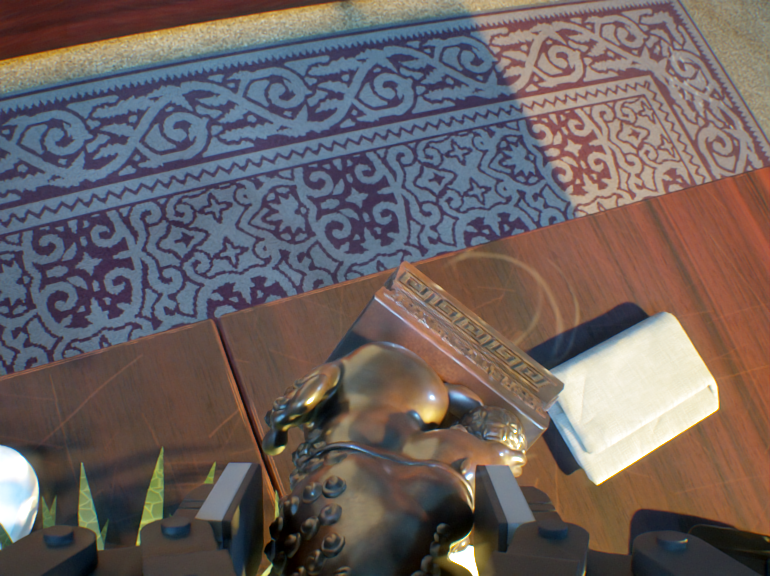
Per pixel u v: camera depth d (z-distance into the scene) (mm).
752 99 1442
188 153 1122
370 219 1143
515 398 230
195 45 1207
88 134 1099
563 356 439
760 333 476
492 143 1246
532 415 227
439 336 234
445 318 251
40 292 994
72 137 1092
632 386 416
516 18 1373
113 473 362
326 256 1104
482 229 1177
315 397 196
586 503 407
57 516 349
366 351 219
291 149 1161
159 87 1156
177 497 365
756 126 1406
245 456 379
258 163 1140
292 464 383
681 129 1355
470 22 1344
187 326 399
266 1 1201
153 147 1113
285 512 168
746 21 1537
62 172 1067
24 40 1073
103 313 1002
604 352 422
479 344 250
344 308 422
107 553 132
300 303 417
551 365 435
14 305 980
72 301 999
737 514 423
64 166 1072
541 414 231
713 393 433
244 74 1197
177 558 108
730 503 425
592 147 1290
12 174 1050
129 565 128
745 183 524
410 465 181
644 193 1276
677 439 434
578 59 1366
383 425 196
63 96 1115
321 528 159
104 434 368
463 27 1335
